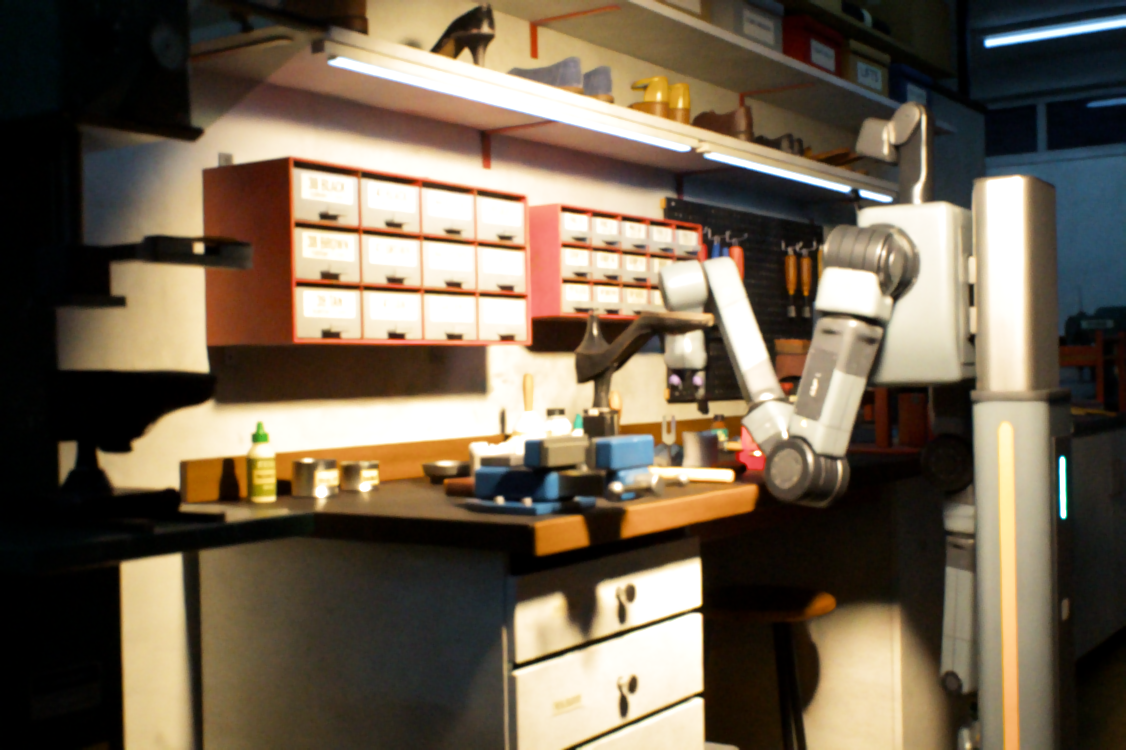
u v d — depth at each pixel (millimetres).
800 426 2218
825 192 3978
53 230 1781
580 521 1885
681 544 2224
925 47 4821
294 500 2211
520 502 1948
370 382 2565
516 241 2618
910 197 2389
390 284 2324
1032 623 2209
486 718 1879
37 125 1582
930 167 2389
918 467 2981
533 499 1939
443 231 2437
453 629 1908
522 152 2975
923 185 2383
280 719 2101
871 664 3060
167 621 2168
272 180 2147
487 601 1874
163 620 2162
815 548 3131
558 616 1930
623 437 1897
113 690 1745
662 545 2174
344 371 2508
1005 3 6435
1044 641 2211
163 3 1642
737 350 2361
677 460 2808
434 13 2734
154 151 2159
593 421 2269
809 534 3139
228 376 2279
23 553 1402
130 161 2121
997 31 6866
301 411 2417
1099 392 5482
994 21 6769
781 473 2217
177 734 2182
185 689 2196
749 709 3231
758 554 3211
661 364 3456
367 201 2274
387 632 1977
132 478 2117
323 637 2047
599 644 2038
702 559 3294
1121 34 7092
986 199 2249
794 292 3978
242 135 2311
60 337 2014
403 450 2609
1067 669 2304
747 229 3813
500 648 1863
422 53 2233
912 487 3100
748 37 3333
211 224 2226
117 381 1575
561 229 2798
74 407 1625
